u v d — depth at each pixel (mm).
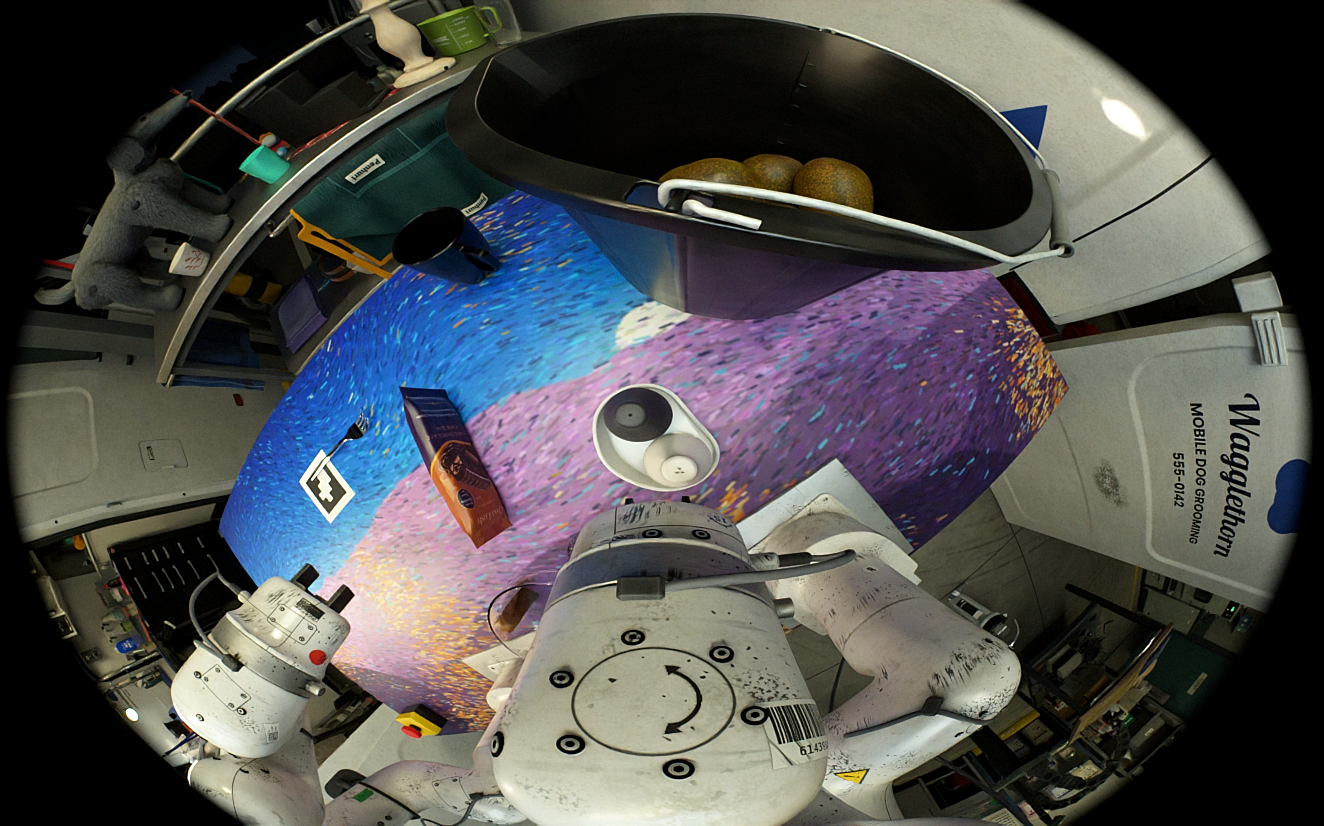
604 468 362
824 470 347
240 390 980
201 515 999
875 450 353
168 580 551
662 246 154
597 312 355
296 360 804
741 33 97
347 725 693
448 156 456
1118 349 307
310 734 73
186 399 655
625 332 355
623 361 357
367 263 600
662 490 336
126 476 287
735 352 353
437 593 377
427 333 361
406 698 398
